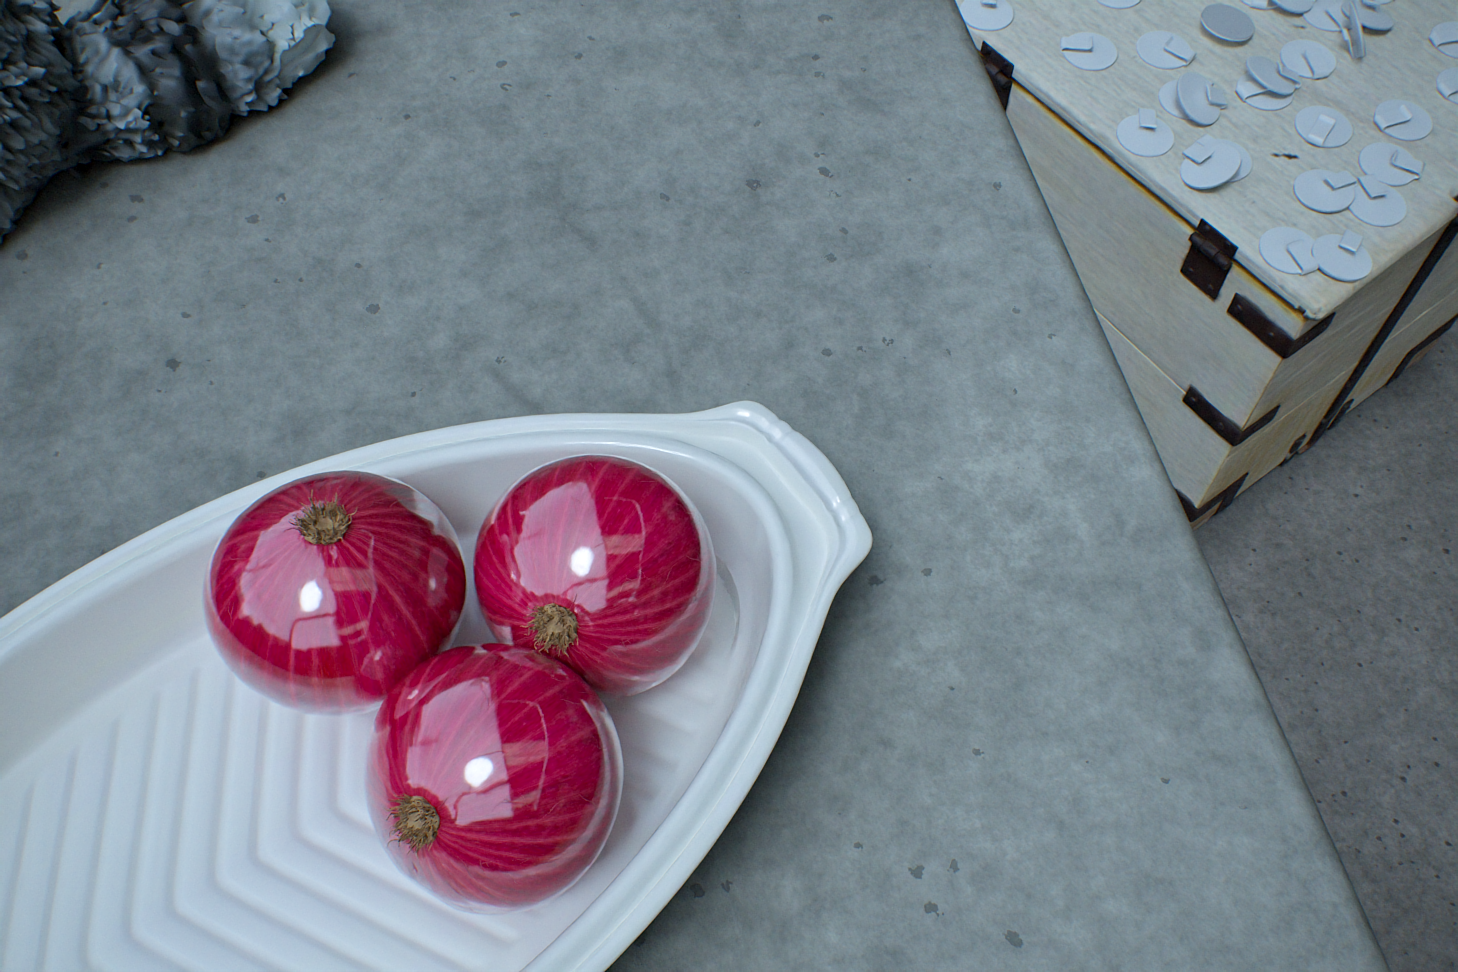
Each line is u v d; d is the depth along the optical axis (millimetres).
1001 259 582
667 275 576
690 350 556
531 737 381
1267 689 1321
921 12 662
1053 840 453
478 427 476
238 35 595
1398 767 1282
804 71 640
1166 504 521
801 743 470
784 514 462
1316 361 1209
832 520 459
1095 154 1188
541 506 419
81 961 419
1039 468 528
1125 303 1261
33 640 433
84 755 453
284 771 450
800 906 442
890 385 548
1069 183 1236
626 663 422
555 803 381
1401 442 1470
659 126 621
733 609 487
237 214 591
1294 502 1430
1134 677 484
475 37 650
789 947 435
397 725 390
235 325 560
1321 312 1074
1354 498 1433
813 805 459
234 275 574
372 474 434
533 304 567
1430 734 1299
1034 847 452
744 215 594
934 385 548
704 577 429
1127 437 536
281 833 440
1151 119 1160
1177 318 1213
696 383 548
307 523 404
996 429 538
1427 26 1237
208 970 418
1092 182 1210
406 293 570
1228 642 492
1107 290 1272
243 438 532
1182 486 1337
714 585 438
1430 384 1510
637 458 474
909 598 499
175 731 457
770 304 569
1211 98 1158
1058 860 450
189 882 431
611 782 396
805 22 657
